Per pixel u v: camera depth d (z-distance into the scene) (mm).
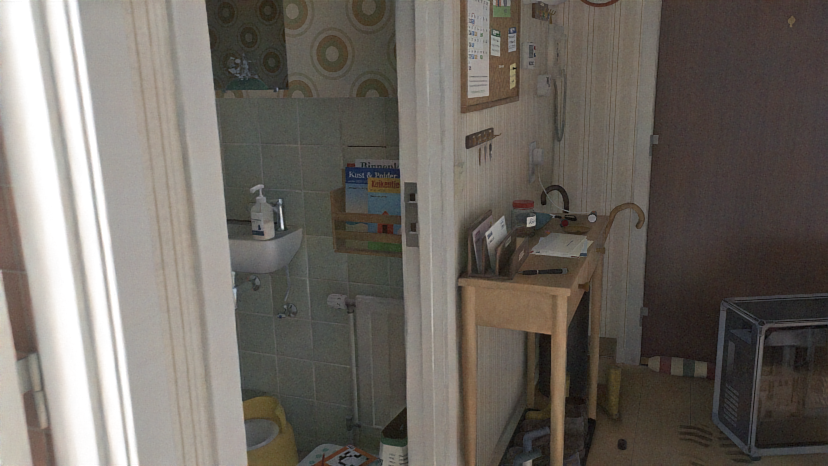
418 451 1885
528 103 2554
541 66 2733
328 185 2234
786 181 2790
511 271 1784
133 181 722
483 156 2024
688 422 2668
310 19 2132
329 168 2218
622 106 2951
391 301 2176
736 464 2391
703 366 3006
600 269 2534
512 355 2574
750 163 2822
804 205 2786
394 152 2121
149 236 748
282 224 2231
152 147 761
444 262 1731
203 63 813
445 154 1665
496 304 1818
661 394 2894
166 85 775
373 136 2134
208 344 857
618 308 3157
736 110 2797
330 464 2176
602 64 2943
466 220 1904
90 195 688
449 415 1830
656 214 3001
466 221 1904
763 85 2743
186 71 787
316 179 2246
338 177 2213
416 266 1758
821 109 2691
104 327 723
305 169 2252
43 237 725
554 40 2808
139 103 739
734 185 2862
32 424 862
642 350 3161
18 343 836
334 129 2179
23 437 774
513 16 2208
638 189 2993
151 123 757
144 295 747
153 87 757
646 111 2910
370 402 2286
